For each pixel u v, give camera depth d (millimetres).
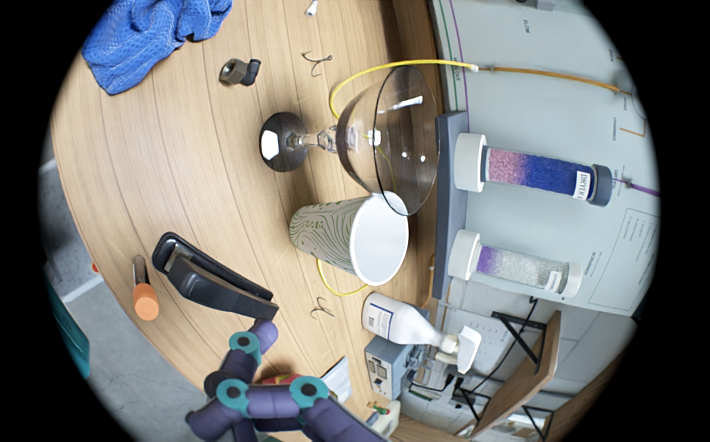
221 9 131
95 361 445
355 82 306
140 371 657
